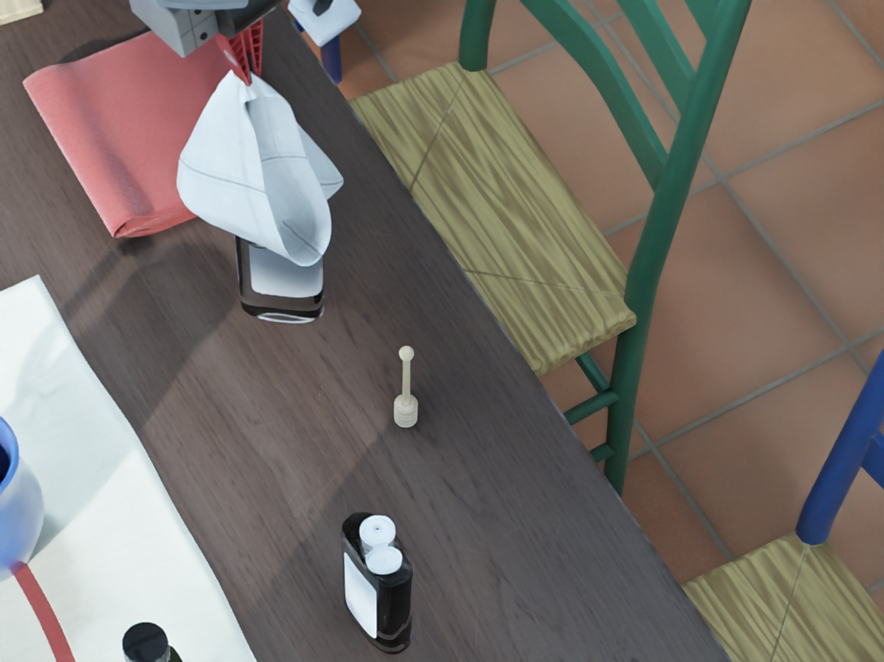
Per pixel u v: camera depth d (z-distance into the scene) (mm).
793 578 2364
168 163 2169
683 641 1995
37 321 2114
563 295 2507
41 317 2116
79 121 2174
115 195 2134
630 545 2035
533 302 2501
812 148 3166
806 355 3017
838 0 3284
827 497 2303
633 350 2569
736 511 2910
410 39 3224
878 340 3031
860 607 2352
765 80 3215
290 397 2089
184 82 2212
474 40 2590
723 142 3165
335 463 2060
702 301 3048
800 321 3040
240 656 1972
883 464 2223
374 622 1936
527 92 3191
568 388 2981
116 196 2134
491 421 2085
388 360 2110
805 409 2980
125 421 2070
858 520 2911
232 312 2127
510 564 2022
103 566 2006
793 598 2354
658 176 2369
